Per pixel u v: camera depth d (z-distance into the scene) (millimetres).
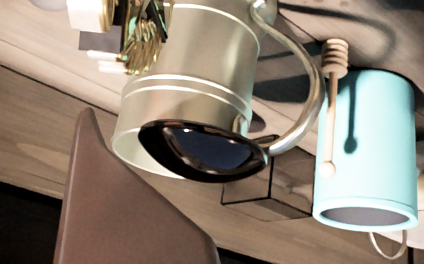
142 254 66
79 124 119
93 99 562
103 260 67
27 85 527
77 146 106
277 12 380
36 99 530
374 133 399
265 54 431
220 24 325
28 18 430
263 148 286
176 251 65
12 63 509
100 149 102
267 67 450
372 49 403
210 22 323
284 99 501
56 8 338
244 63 331
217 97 307
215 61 315
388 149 395
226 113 309
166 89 304
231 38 326
